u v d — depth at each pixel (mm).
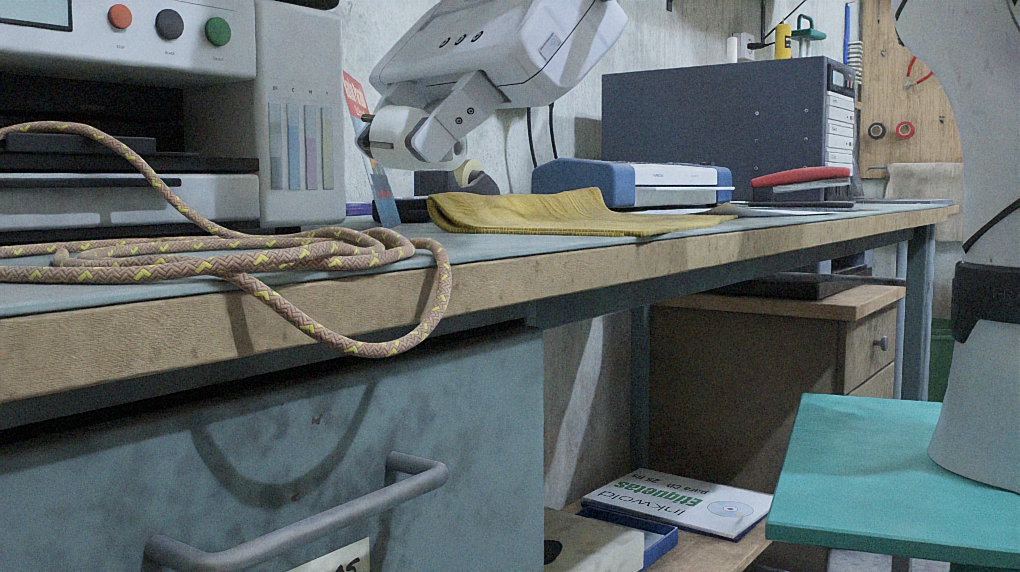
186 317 283
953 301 598
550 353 1611
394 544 401
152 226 486
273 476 341
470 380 441
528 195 715
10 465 258
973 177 577
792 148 1368
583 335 1705
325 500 364
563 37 406
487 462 456
